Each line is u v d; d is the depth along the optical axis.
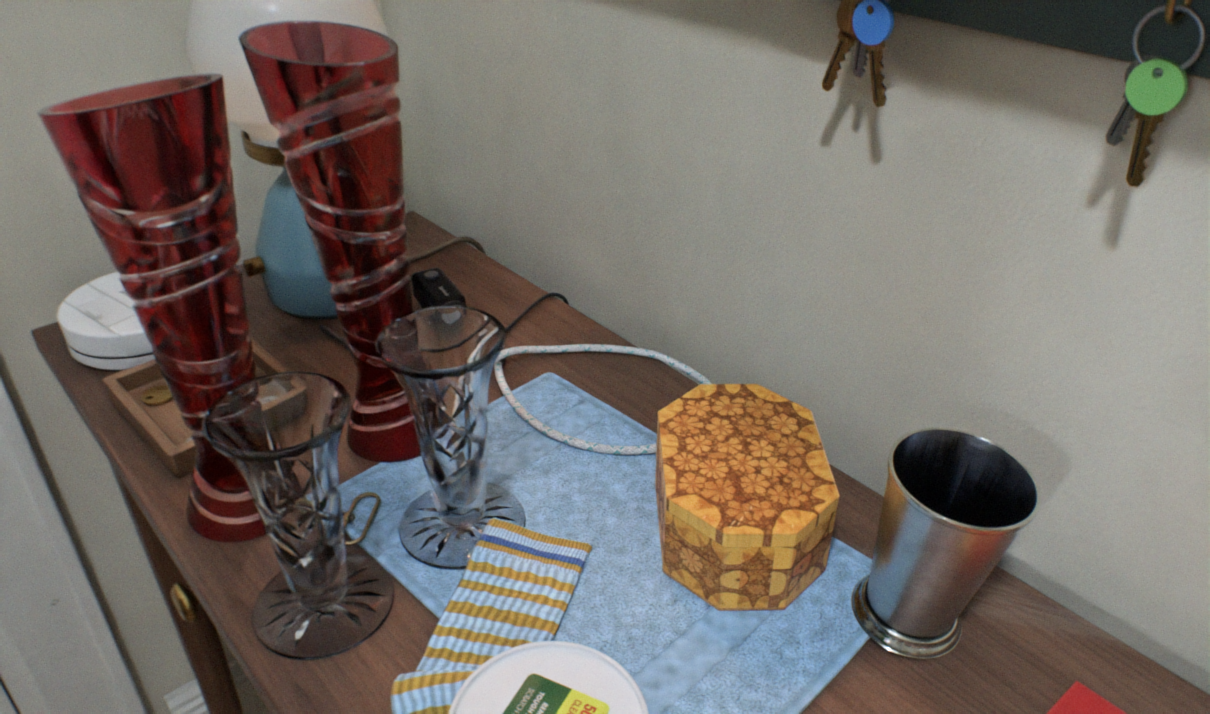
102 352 0.781
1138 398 0.524
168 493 0.664
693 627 0.558
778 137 0.655
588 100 0.802
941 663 0.540
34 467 0.957
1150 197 0.480
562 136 0.849
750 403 0.638
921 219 0.590
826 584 0.586
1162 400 0.514
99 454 1.022
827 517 0.559
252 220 1.024
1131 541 0.559
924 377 0.633
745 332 0.755
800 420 0.622
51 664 1.074
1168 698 0.520
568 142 0.846
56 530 1.001
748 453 0.593
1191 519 0.525
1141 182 0.447
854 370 0.680
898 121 0.577
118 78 0.878
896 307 0.630
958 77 0.537
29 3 0.808
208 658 1.072
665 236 0.789
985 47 0.518
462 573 0.594
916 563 0.503
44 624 1.047
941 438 0.533
